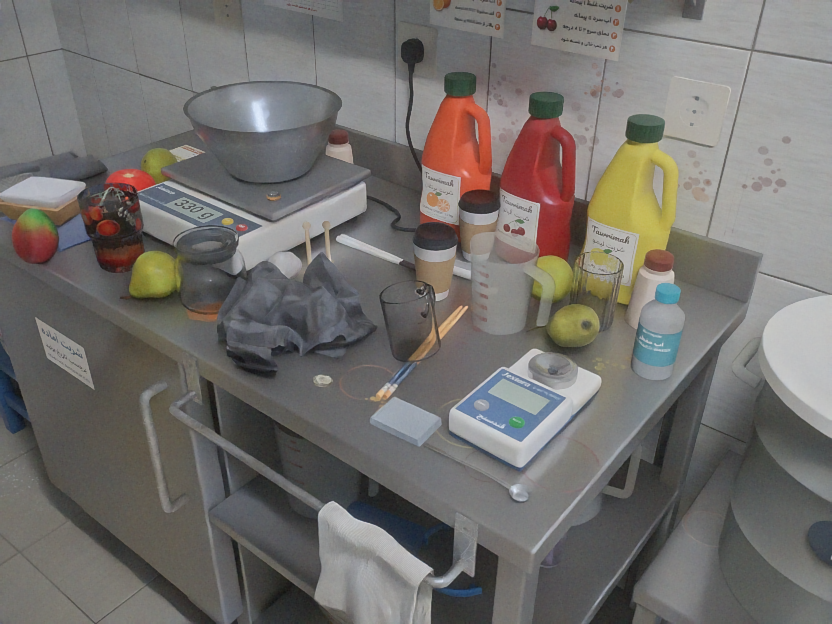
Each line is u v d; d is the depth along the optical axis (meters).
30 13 2.038
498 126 1.355
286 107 1.425
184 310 1.164
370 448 0.922
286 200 1.267
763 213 1.135
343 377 1.034
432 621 1.147
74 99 2.200
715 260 1.199
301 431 0.982
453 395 1.005
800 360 0.938
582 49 1.200
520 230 1.246
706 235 1.205
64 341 1.389
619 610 1.566
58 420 1.583
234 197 1.275
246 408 1.305
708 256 1.203
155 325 1.130
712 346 1.111
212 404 1.256
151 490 1.430
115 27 1.936
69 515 1.967
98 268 1.263
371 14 1.427
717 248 1.189
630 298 1.141
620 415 0.977
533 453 0.896
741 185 1.138
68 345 1.385
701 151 1.153
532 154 1.185
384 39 1.432
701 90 1.114
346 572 0.949
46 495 2.022
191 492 1.322
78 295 1.227
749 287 1.184
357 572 0.922
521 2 1.233
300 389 1.012
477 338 1.112
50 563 1.846
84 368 1.384
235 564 1.437
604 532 1.288
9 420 2.183
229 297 1.131
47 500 2.008
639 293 1.113
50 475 1.768
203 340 1.100
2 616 1.731
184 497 1.333
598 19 1.165
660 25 1.115
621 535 1.284
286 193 1.289
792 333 0.976
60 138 2.211
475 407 0.921
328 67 1.547
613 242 1.149
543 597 1.183
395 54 1.433
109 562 1.849
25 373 1.586
